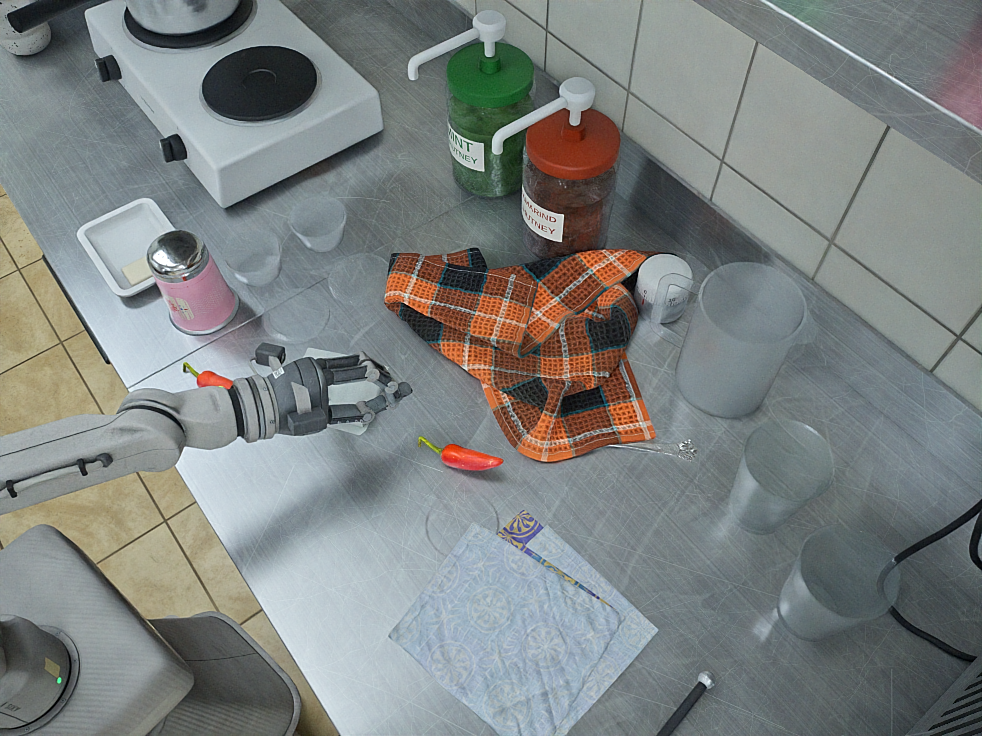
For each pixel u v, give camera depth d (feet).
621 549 2.590
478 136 3.165
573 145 2.844
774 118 2.574
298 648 2.422
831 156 2.472
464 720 2.310
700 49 2.674
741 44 2.524
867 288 2.637
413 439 2.813
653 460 2.765
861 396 2.904
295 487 2.713
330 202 3.447
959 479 2.722
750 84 2.580
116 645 3.111
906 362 2.643
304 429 2.349
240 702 3.947
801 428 2.832
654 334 3.058
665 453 2.772
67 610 3.179
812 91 2.402
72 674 3.030
